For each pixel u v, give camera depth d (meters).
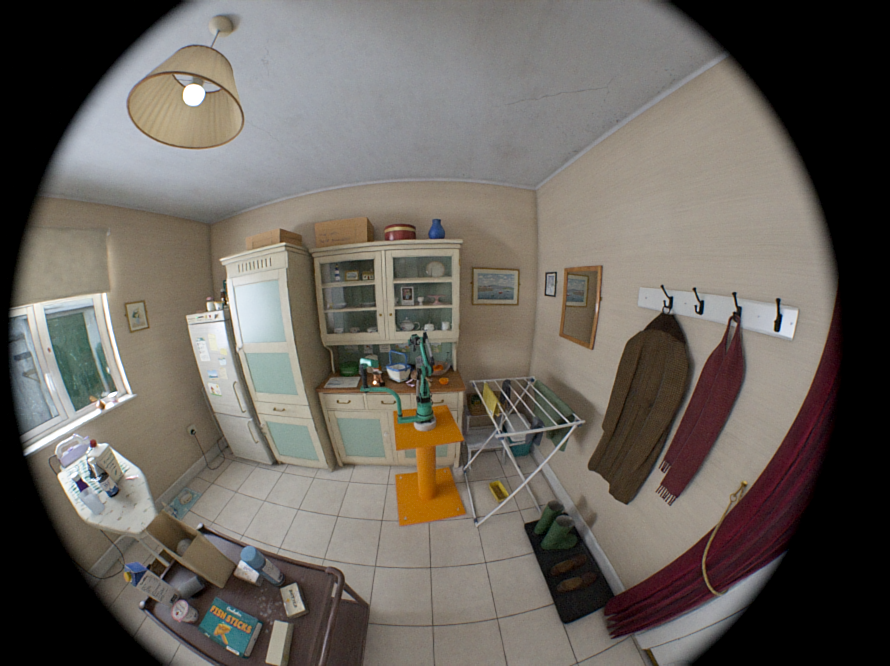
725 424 0.312
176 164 0.568
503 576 0.799
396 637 0.492
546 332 1.703
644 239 0.666
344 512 1.276
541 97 0.562
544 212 1.511
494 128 0.859
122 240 0.621
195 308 1.482
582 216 1.076
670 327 0.553
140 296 0.867
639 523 0.564
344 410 1.577
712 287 0.380
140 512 0.266
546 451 1.607
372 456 1.719
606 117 0.547
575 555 0.788
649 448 0.581
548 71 0.408
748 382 0.249
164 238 1.010
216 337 1.231
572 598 0.558
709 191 0.294
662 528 0.434
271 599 0.302
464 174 1.458
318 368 1.645
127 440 0.653
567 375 1.402
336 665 0.284
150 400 0.935
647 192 0.572
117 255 0.607
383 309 1.561
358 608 0.578
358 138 0.936
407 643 0.464
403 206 1.610
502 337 1.932
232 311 1.234
